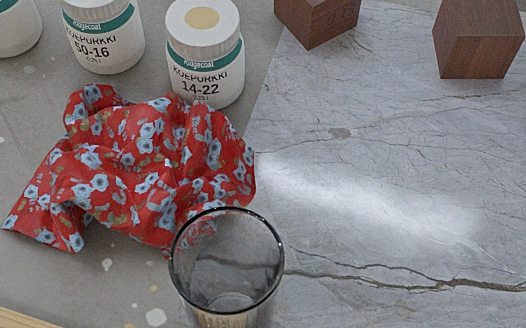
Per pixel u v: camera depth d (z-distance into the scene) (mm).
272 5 710
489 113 638
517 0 2004
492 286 550
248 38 686
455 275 555
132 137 568
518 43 613
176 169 582
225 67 590
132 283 552
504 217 582
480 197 592
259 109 640
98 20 600
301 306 541
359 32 689
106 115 594
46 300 544
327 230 576
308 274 555
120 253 565
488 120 634
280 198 591
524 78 660
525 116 637
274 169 606
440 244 569
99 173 534
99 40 613
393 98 647
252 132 626
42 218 570
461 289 549
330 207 587
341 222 579
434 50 678
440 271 557
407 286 550
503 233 575
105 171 540
